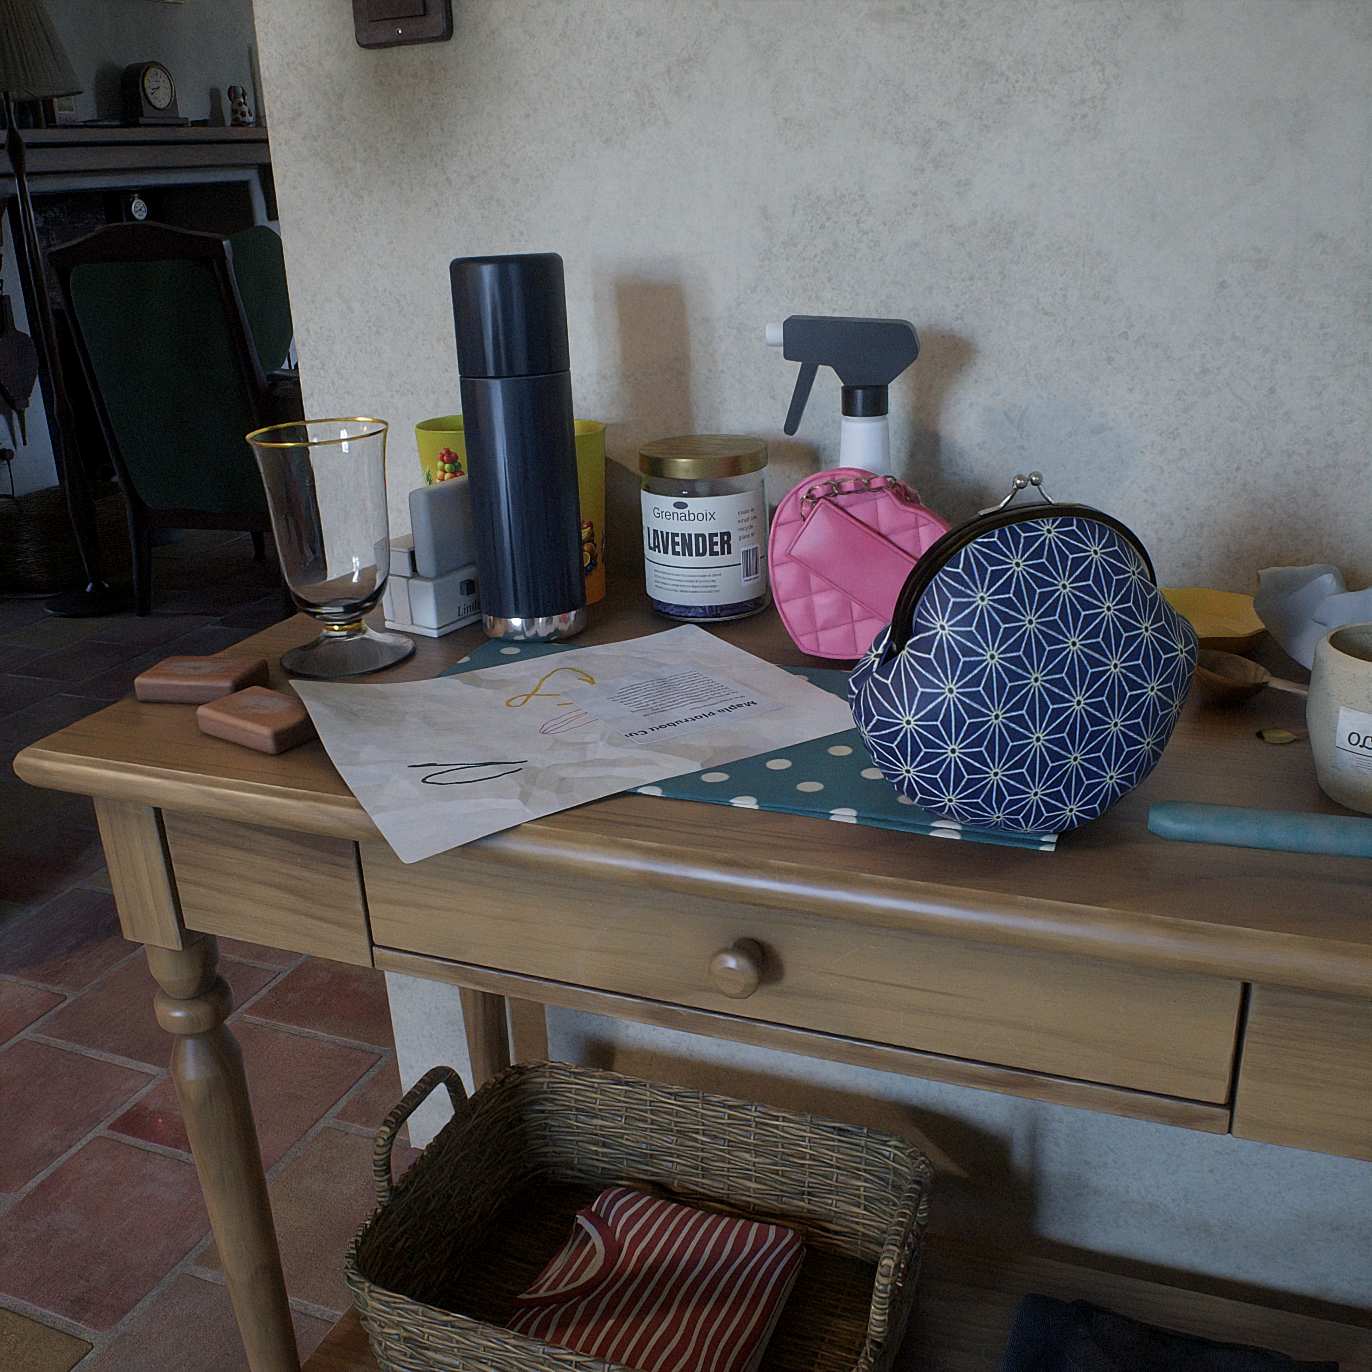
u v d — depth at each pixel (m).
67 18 4.214
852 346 0.870
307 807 0.714
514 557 0.900
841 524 0.828
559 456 0.892
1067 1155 1.133
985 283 0.919
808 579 0.847
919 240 0.926
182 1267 1.433
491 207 1.037
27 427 4.254
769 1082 1.226
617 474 1.075
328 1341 1.078
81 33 4.272
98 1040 1.834
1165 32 0.825
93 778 0.769
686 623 0.955
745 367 1.005
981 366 0.939
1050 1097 0.641
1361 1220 1.049
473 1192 1.154
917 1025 0.654
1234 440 0.893
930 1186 1.033
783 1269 1.064
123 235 3.204
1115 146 0.859
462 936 0.747
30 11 3.269
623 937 0.704
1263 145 0.826
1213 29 0.814
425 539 0.932
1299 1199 1.064
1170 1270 1.133
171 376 3.375
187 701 0.850
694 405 1.030
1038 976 0.620
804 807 0.669
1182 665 0.613
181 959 0.852
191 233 3.154
